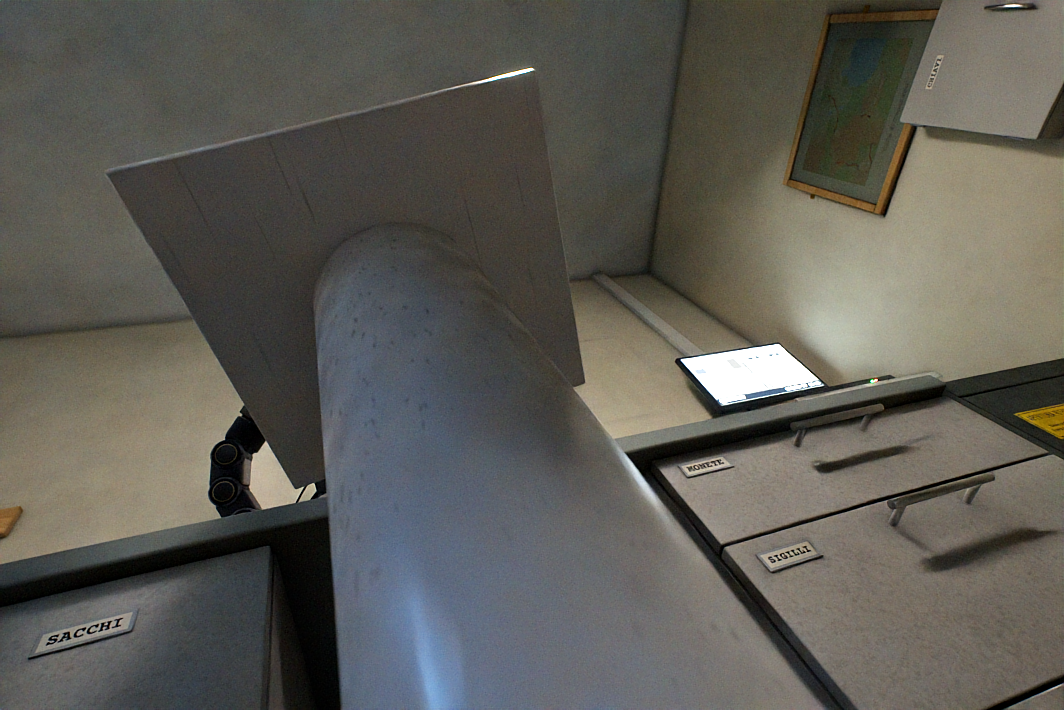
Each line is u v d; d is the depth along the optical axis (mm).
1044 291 1354
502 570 180
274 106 2073
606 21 2328
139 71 1899
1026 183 1358
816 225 1939
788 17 1929
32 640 529
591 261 2856
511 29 2220
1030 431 975
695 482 751
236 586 584
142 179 422
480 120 484
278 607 614
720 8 2226
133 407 1775
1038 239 1350
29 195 1960
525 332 365
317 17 1991
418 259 419
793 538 671
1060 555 668
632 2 2327
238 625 546
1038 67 1243
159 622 546
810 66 1873
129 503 1421
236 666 511
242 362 513
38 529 1341
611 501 211
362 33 2058
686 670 152
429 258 424
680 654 156
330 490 283
